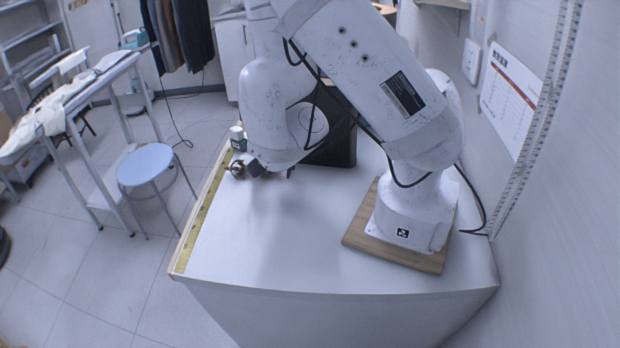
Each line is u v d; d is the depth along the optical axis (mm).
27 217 1568
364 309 476
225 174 674
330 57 246
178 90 2872
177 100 2810
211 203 604
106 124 2610
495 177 480
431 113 251
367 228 514
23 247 1333
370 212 549
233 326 619
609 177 187
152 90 2774
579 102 233
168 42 2057
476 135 569
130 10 2255
